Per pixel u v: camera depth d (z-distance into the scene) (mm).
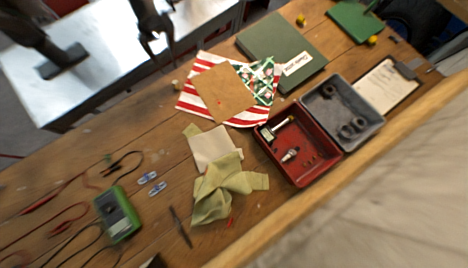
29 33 342
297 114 390
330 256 186
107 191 335
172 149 390
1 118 1357
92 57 458
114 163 374
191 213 359
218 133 385
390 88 420
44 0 796
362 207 223
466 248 121
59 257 340
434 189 179
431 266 124
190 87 425
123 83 471
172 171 379
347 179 294
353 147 348
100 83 440
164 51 473
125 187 371
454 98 330
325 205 281
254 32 438
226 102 412
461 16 570
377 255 155
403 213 177
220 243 345
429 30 794
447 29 899
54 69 438
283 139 391
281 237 274
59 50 418
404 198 193
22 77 444
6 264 338
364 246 171
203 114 406
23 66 452
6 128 1338
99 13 492
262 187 366
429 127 294
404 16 826
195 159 368
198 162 369
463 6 558
